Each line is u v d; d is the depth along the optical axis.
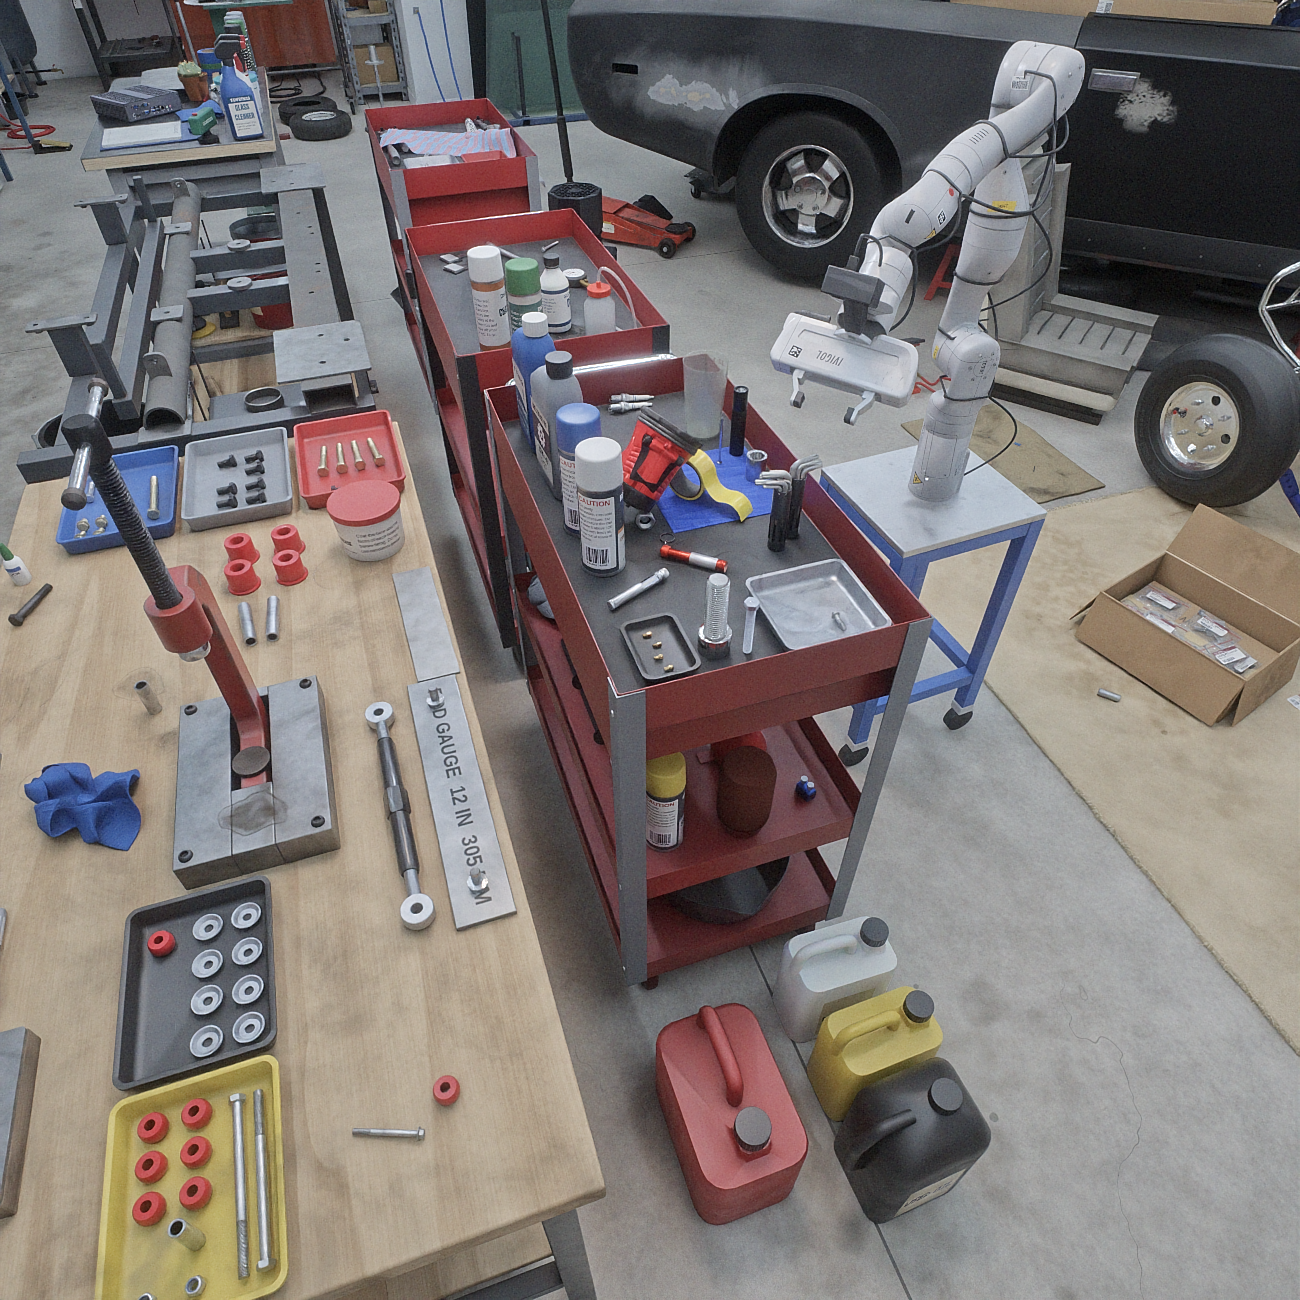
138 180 2.559
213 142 2.821
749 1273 1.374
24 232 4.697
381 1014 0.926
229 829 1.039
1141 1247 1.393
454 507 2.850
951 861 1.902
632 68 3.981
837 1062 1.410
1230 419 2.586
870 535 1.720
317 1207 0.799
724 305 3.949
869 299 1.069
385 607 1.388
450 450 2.587
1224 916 1.797
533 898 1.845
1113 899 1.834
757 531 1.369
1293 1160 1.480
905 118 3.319
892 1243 1.401
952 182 1.190
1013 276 3.009
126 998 0.912
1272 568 2.226
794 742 1.599
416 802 1.120
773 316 3.864
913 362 1.159
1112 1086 1.569
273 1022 0.891
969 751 2.118
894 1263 1.382
